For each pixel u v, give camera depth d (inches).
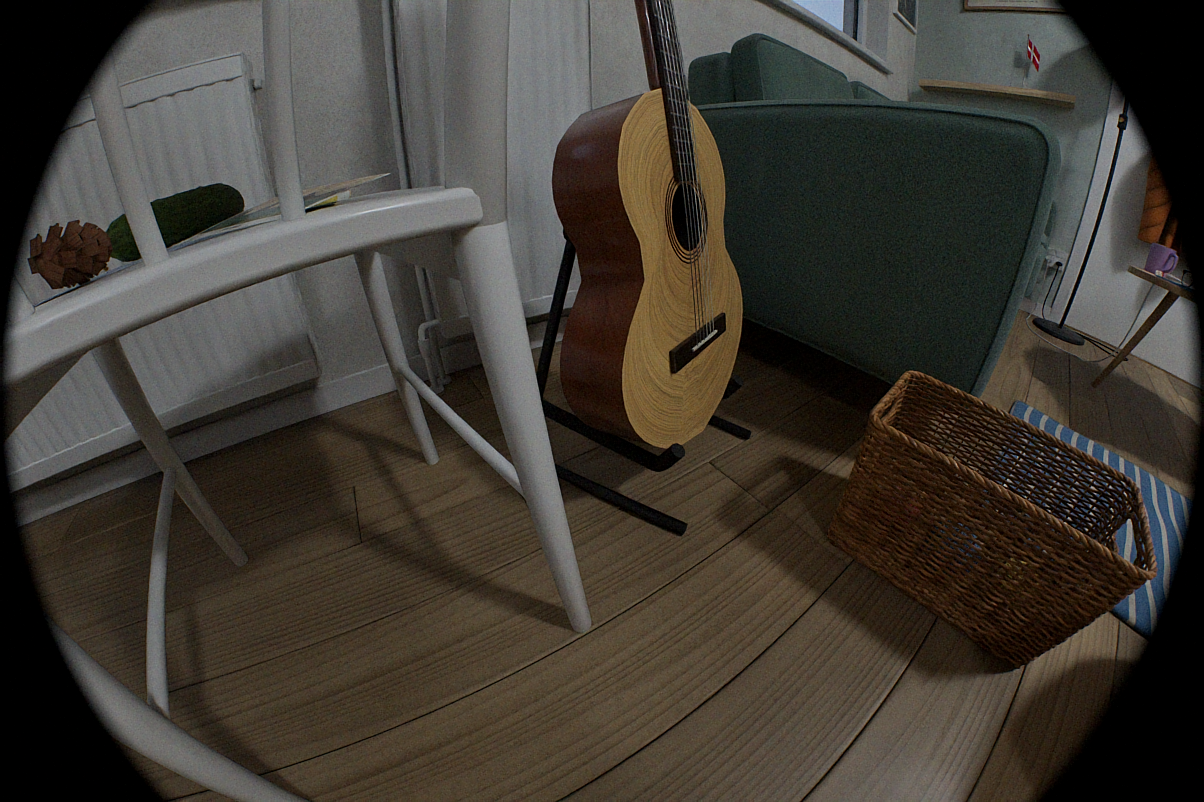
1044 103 40.23
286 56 4.23
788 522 21.15
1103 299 44.30
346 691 13.00
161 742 4.57
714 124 27.62
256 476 24.32
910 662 13.26
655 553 19.98
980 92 48.36
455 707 13.11
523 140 27.46
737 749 11.54
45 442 14.43
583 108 28.52
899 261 19.99
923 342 20.08
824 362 37.77
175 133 14.35
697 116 17.72
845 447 26.45
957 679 11.88
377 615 16.43
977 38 44.58
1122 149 32.68
